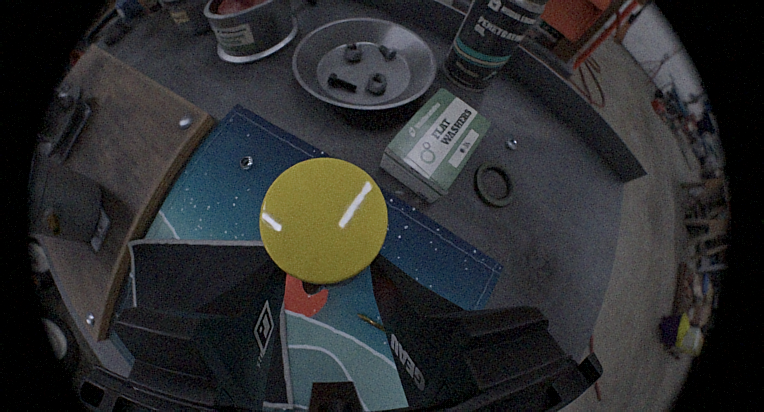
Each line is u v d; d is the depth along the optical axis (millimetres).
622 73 1882
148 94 209
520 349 51
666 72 1835
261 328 79
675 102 1640
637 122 1668
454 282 224
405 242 226
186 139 204
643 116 1746
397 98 237
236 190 218
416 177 209
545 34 684
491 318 54
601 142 270
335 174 79
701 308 911
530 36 745
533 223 248
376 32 249
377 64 252
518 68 269
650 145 1639
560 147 277
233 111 234
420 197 238
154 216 202
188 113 210
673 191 1594
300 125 240
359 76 246
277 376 188
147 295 183
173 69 240
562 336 226
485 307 224
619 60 1981
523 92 288
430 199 228
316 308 206
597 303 240
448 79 274
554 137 279
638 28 1706
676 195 1600
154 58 241
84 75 200
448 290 222
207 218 209
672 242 1426
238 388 56
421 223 231
